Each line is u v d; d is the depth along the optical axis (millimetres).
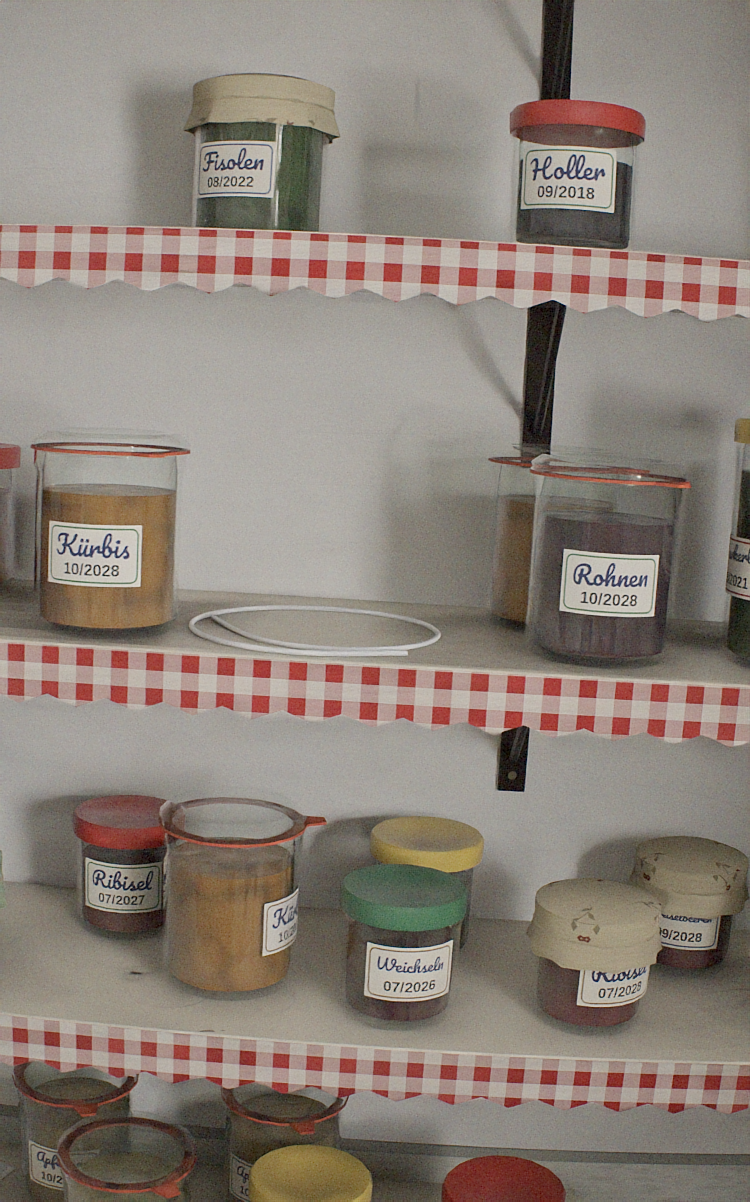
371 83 1098
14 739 1202
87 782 1205
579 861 1192
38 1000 989
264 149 989
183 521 1164
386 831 1118
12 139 1120
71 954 1075
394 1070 952
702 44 1078
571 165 874
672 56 1081
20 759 1205
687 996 1051
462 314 1124
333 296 871
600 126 867
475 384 1133
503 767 1177
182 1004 1001
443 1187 1046
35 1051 965
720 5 1071
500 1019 1004
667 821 1183
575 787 1182
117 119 1113
